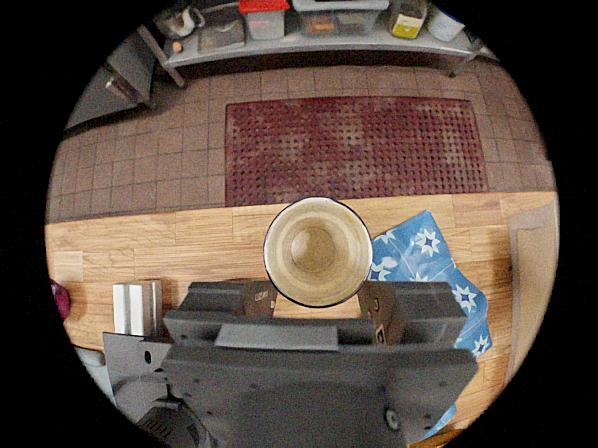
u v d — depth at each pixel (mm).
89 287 272
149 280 272
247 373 64
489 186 1199
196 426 194
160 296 266
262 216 278
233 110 1242
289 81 1269
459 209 276
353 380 63
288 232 210
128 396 214
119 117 1268
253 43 1030
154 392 206
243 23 1031
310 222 230
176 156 1236
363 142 1215
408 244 258
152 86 1282
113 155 1245
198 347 69
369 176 1198
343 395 60
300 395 60
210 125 1249
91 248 277
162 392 206
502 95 1255
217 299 93
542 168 1208
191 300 93
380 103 1242
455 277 259
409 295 91
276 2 854
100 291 272
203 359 65
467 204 277
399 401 68
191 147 1239
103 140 1257
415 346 72
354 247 193
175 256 275
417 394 66
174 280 272
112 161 1241
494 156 1216
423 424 78
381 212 277
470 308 234
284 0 844
